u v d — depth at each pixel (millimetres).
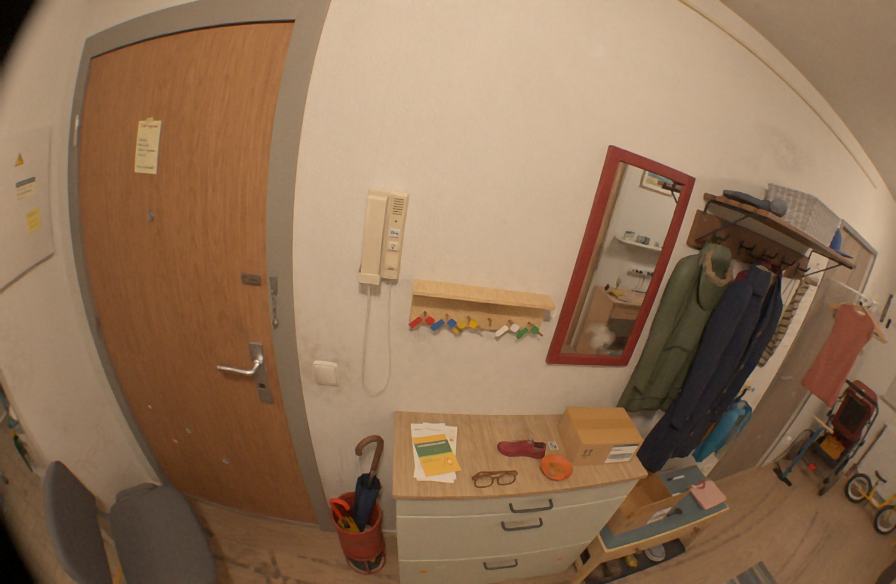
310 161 676
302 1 490
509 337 1012
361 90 641
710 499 1396
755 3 613
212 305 734
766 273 916
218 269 704
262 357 830
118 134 431
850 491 1819
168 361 742
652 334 1077
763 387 1606
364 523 1077
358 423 1016
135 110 432
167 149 527
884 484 1604
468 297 842
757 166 979
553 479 914
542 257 929
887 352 2015
